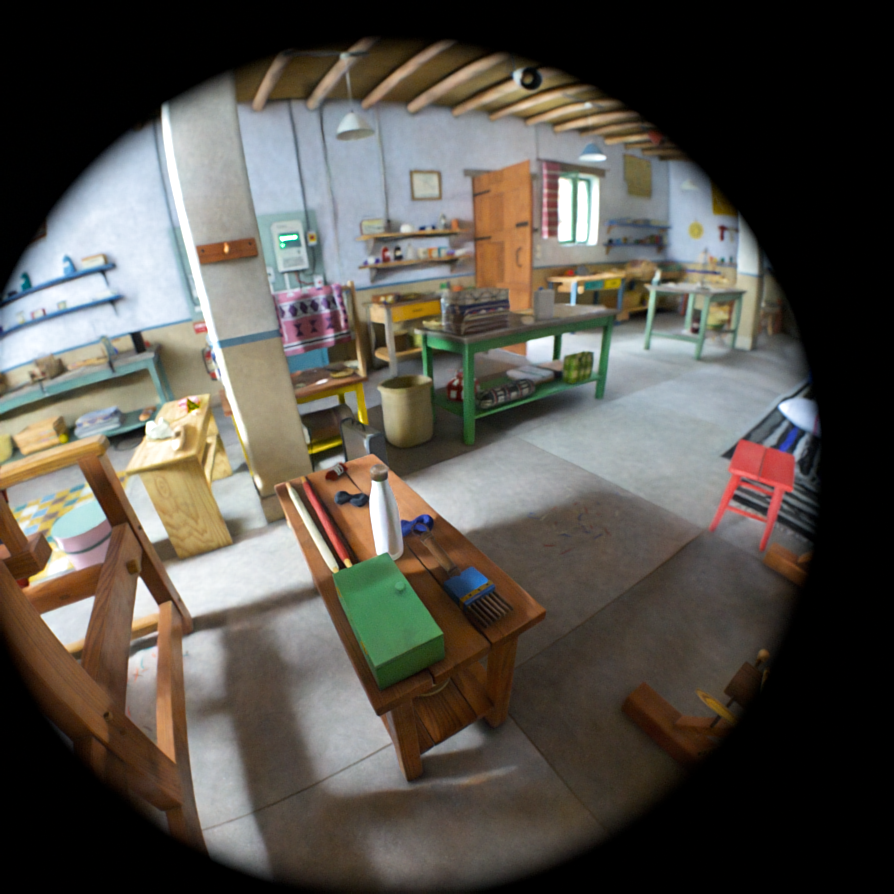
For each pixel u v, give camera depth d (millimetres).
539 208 4862
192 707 1123
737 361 3679
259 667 1246
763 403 2668
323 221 3777
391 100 3511
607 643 1176
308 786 907
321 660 1253
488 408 2565
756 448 1466
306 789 901
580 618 1278
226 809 852
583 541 1615
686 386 3125
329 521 1073
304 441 1919
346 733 1029
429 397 2546
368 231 3860
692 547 1485
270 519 1980
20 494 2688
